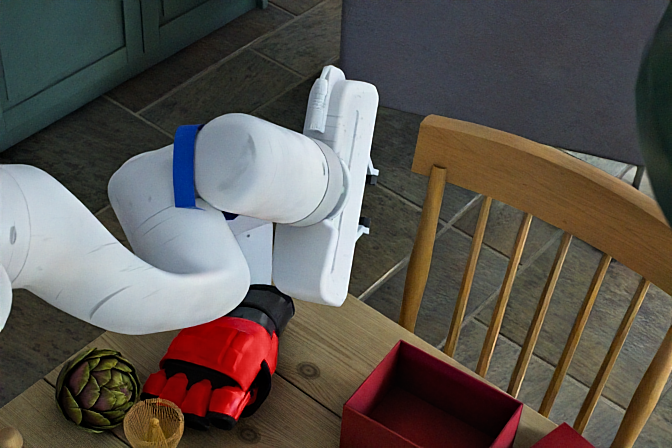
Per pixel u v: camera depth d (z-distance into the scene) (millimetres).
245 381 1332
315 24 3377
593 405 1598
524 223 1568
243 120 879
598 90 2414
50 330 2478
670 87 402
